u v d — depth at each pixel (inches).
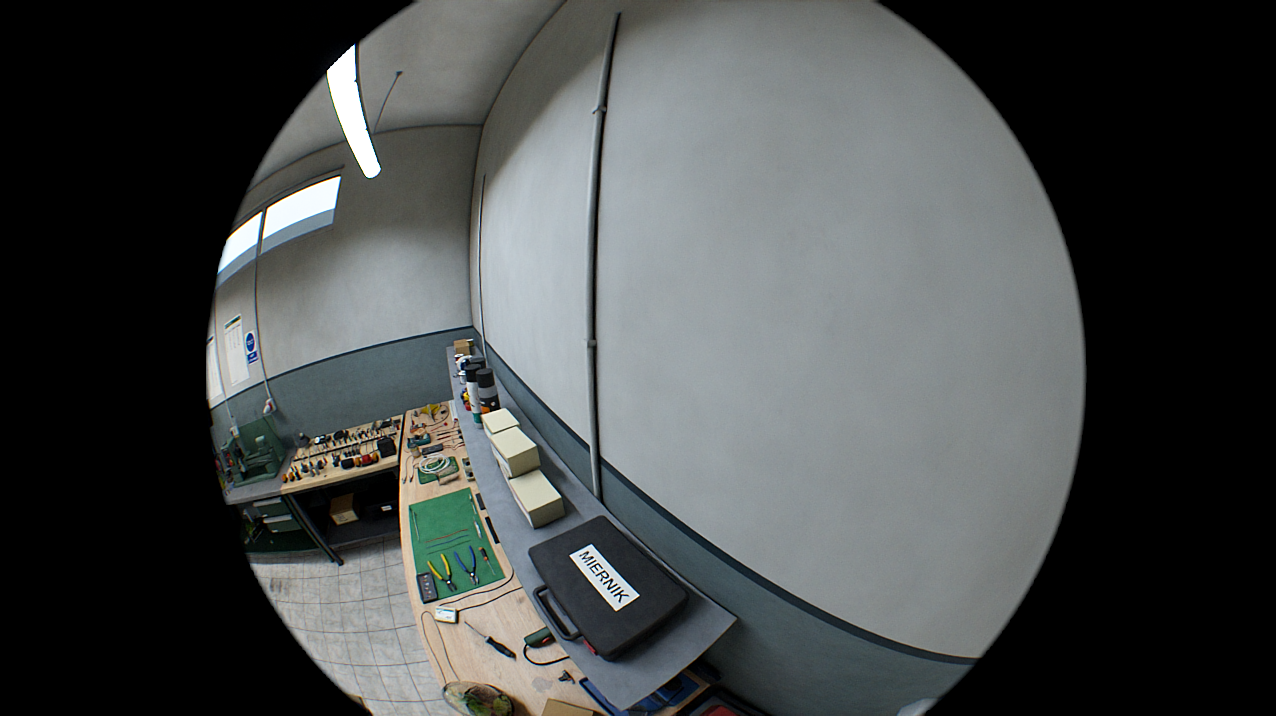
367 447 48.19
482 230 49.73
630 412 17.59
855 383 7.39
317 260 32.87
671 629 12.02
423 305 66.23
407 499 37.22
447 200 59.59
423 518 34.43
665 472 16.12
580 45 12.76
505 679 13.88
